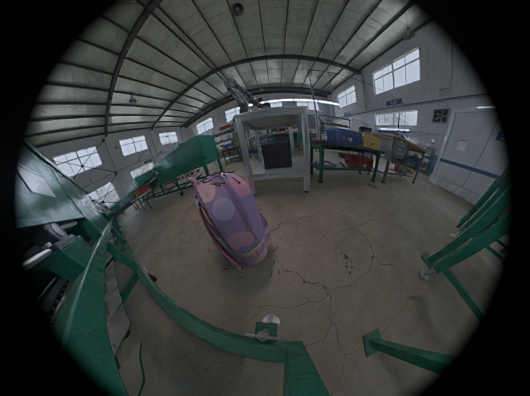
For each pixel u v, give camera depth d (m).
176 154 1.081
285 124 1.167
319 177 1.037
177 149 1.031
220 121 11.528
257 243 0.351
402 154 0.431
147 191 1.261
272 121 0.941
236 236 0.274
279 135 3.327
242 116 0.595
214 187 0.253
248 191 0.282
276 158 0.895
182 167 1.211
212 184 0.260
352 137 0.679
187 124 11.272
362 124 2.237
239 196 0.266
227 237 0.261
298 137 2.822
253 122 0.877
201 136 1.029
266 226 0.407
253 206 0.293
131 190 1.139
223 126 12.044
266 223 0.402
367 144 0.666
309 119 2.887
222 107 10.105
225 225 0.245
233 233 0.264
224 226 0.244
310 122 2.956
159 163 1.159
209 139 1.217
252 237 0.317
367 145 0.673
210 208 0.224
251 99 0.667
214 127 12.085
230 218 0.250
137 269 0.180
